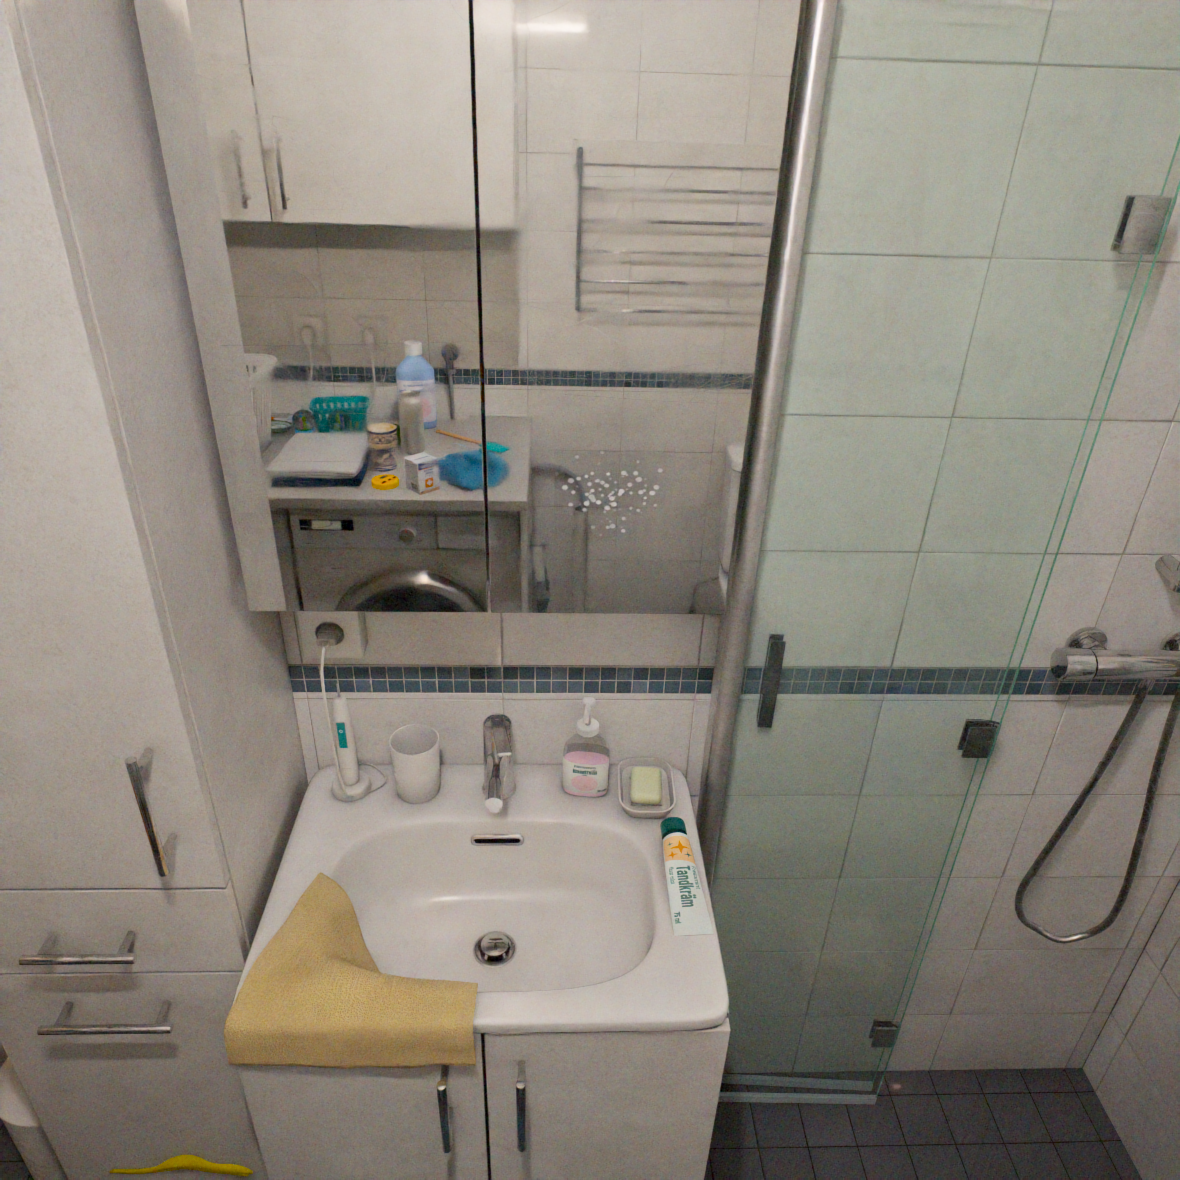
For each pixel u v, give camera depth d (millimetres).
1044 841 1565
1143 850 1585
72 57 716
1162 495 1231
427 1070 1084
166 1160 1370
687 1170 1219
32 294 725
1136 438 1187
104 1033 1140
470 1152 1179
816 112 916
